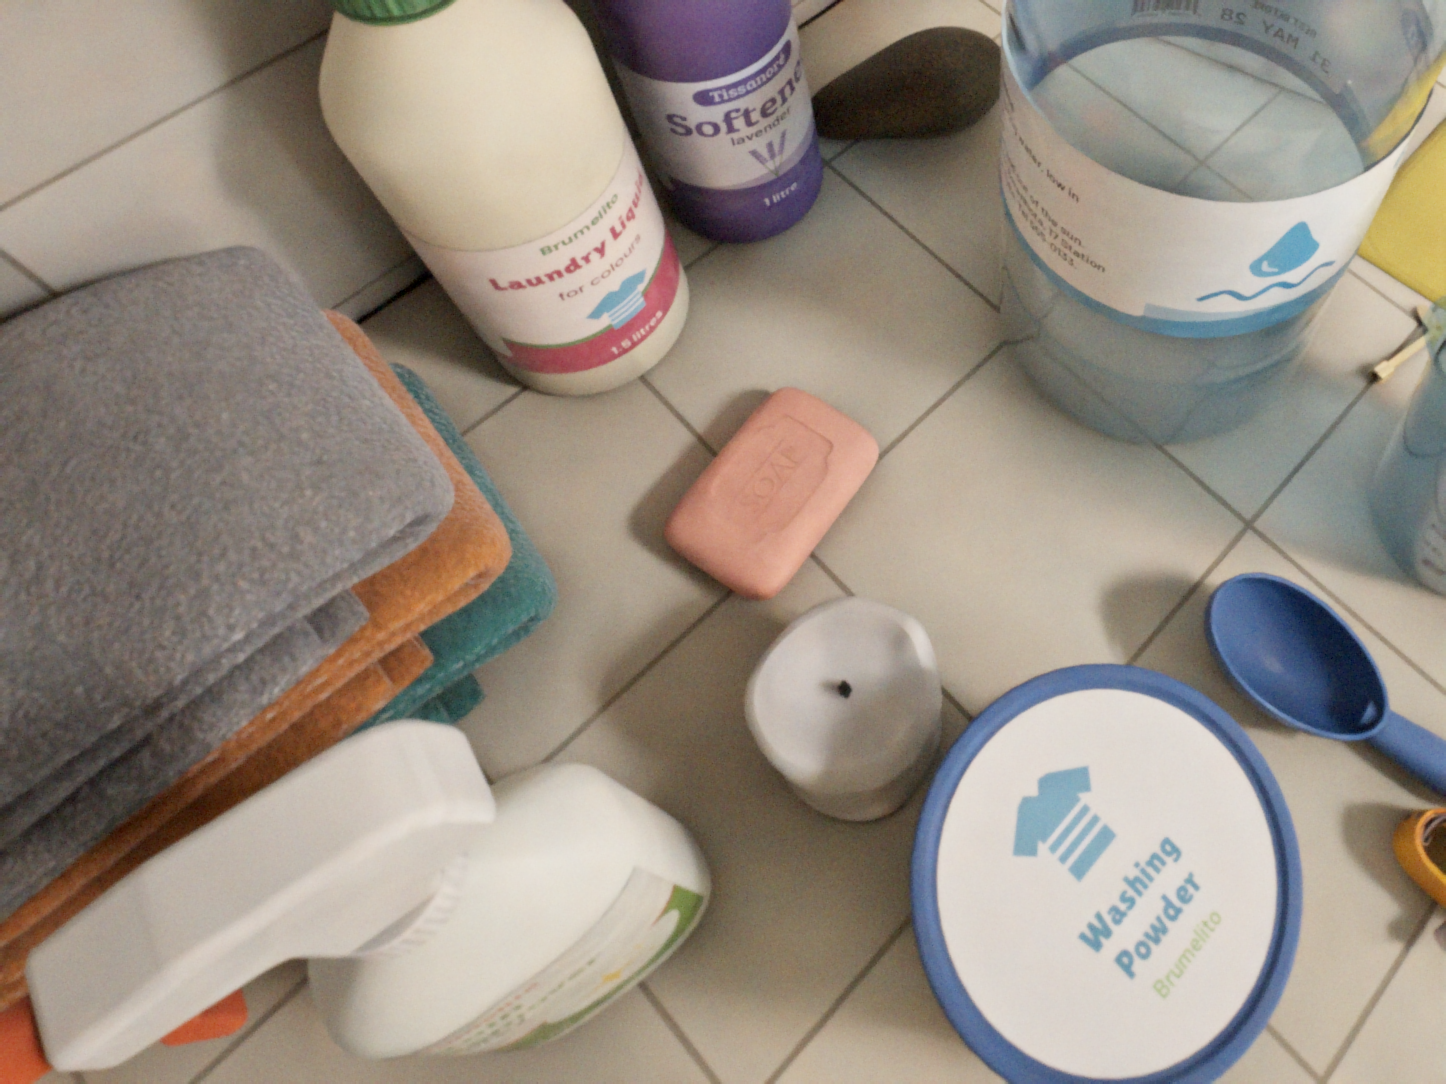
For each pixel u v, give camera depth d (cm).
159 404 41.8
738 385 60.9
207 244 52.2
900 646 47.2
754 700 45.5
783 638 47.4
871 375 61.6
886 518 57.4
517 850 33.7
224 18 46.8
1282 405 61.9
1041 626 54.9
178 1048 44.4
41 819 36.8
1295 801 51.3
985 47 66.9
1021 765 41.5
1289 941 38.8
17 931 38.8
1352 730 51.6
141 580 38.4
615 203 51.2
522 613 50.6
